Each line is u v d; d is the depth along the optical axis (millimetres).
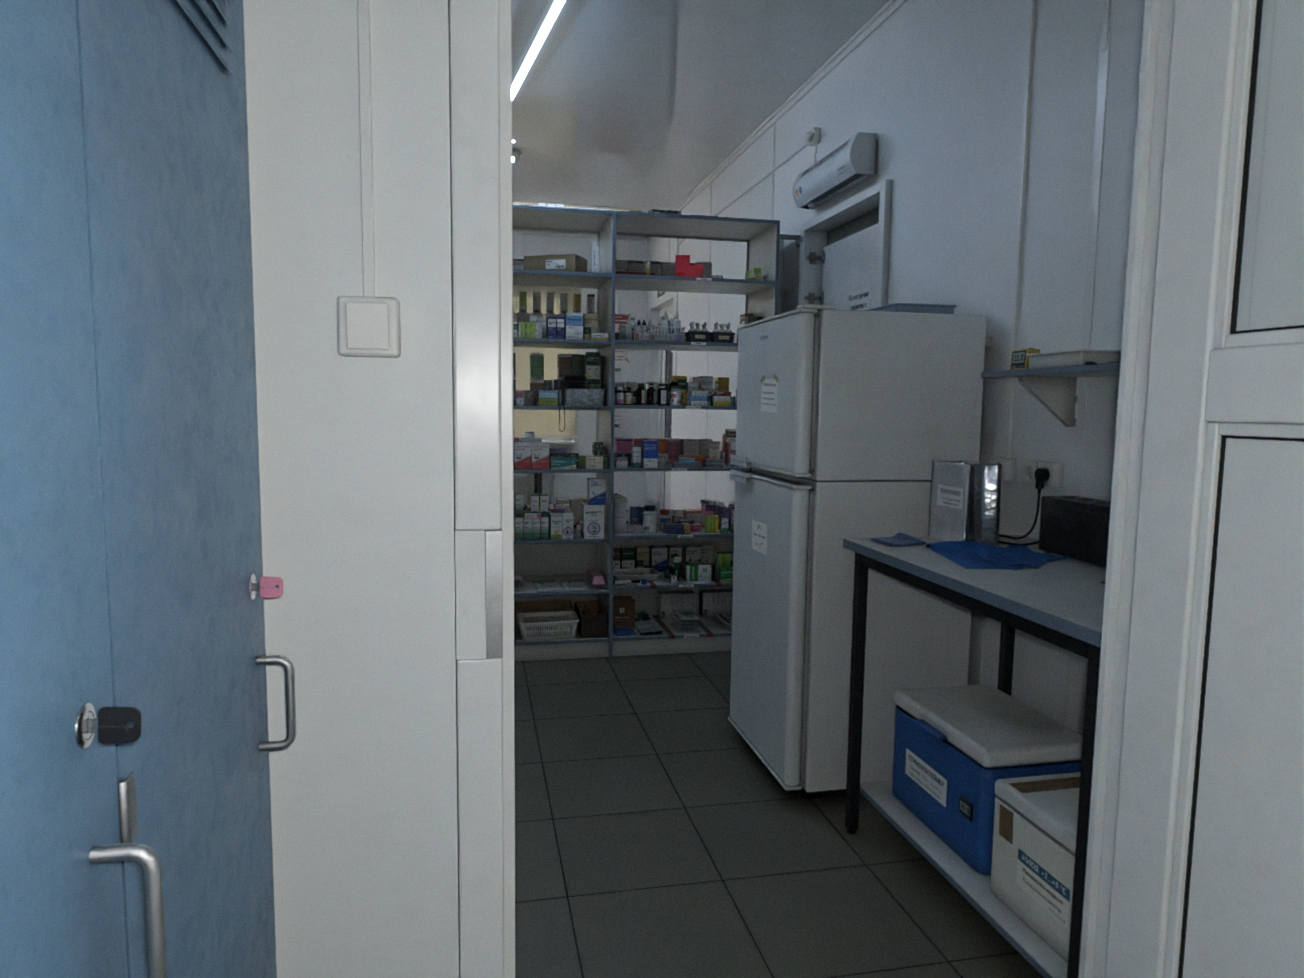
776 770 2643
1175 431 1090
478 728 1030
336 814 1006
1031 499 2423
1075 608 1567
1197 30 1051
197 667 713
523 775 2769
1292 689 960
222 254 795
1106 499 2136
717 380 4385
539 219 3979
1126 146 2060
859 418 2491
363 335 928
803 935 1948
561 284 4144
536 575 4347
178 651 668
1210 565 1057
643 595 4494
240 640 844
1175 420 1089
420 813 1027
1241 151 1005
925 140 2972
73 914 491
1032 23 2389
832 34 3477
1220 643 1049
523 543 3915
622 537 4008
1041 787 1828
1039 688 2396
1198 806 1082
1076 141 2231
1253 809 1009
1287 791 968
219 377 782
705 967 1833
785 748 2570
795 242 4091
